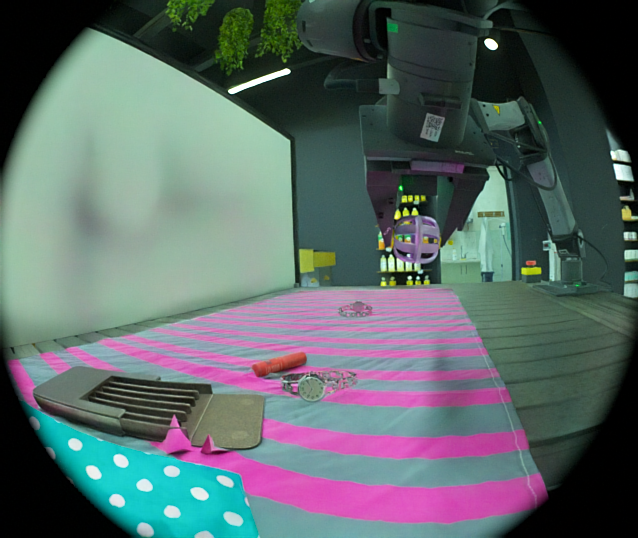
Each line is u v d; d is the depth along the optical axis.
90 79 0.397
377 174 0.213
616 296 0.365
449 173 0.199
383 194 0.232
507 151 2.881
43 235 0.356
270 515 0.105
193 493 0.101
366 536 0.088
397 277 3.501
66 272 0.409
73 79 0.352
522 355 0.281
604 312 0.290
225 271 0.905
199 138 0.782
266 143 1.151
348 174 3.696
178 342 0.438
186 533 0.076
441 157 0.189
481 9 0.136
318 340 0.454
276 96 4.082
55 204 0.379
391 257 3.294
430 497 0.108
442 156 0.188
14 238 0.289
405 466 0.141
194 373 0.307
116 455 0.103
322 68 3.774
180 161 0.717
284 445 0.176
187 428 0.181
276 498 0.119
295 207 1.356
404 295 0.898
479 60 2.872
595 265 1.925
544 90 2.012
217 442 0.170
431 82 0.150
